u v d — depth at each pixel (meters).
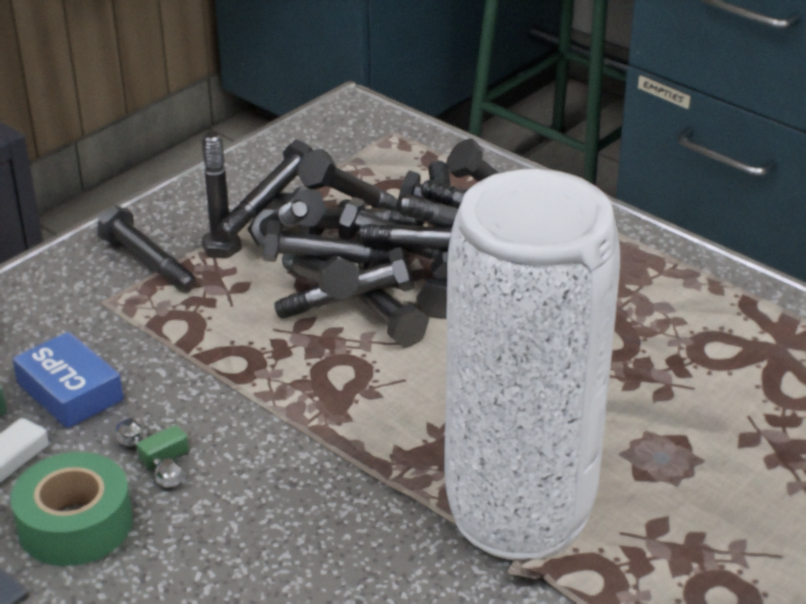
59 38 2.504
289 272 0.907
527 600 0.706
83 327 0.868
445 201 0.872
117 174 2.722
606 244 0.632
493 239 0.625
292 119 1.050
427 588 0.712
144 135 2.729
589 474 0.702
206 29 2.745
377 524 0.745
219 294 0.891
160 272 0.898
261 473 0.773
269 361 0.842
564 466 0.685
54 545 0.716
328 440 0.791
